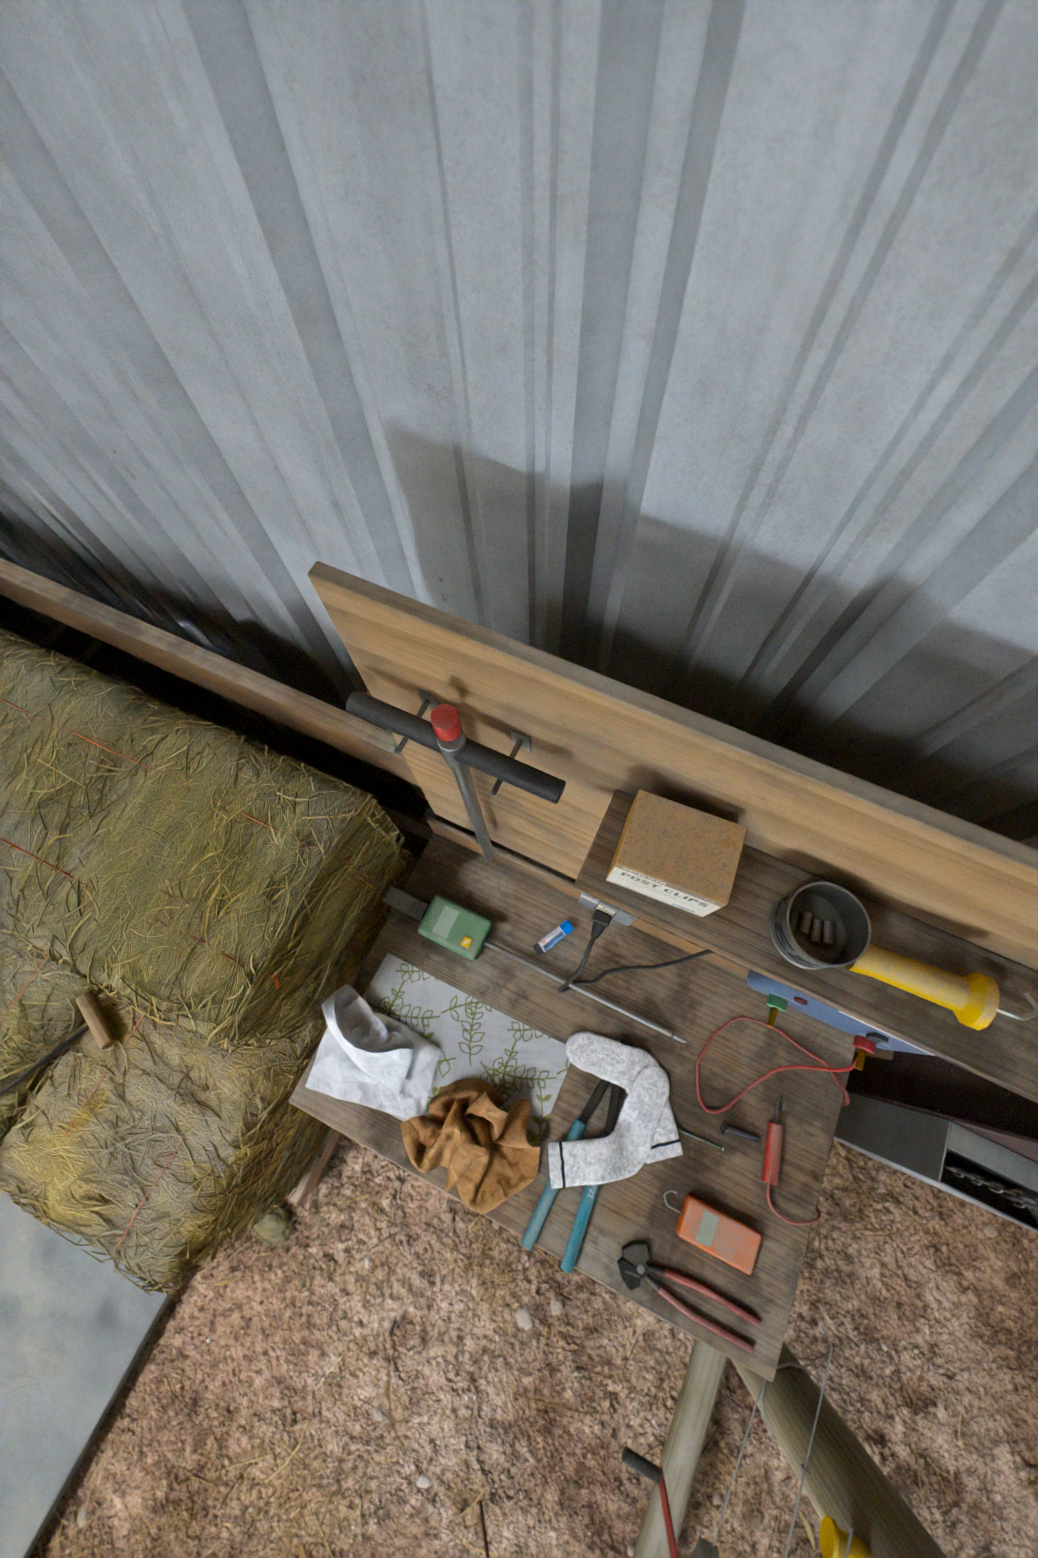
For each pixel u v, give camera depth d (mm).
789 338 417
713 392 472
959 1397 1672
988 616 537
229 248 553
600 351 500
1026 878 467
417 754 922
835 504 508
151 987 934
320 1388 1689
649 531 625
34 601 1275
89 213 588
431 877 1349
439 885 1342
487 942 1270
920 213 336
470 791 771
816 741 817
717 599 674
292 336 609
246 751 1089
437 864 1359
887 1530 804
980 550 505
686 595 683
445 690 653
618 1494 1605
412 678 665
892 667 640
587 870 647
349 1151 1898
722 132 343
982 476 469
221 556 1149
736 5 307
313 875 1005
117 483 1105
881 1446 1636
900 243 350
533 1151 1144
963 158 312
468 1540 1575
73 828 1050
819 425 459
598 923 1063
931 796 811
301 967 1086
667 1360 1706
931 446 437
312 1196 1853
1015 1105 1225
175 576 1367
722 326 429
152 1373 1703
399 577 961
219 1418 1667
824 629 636
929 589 567
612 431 579
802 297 394
